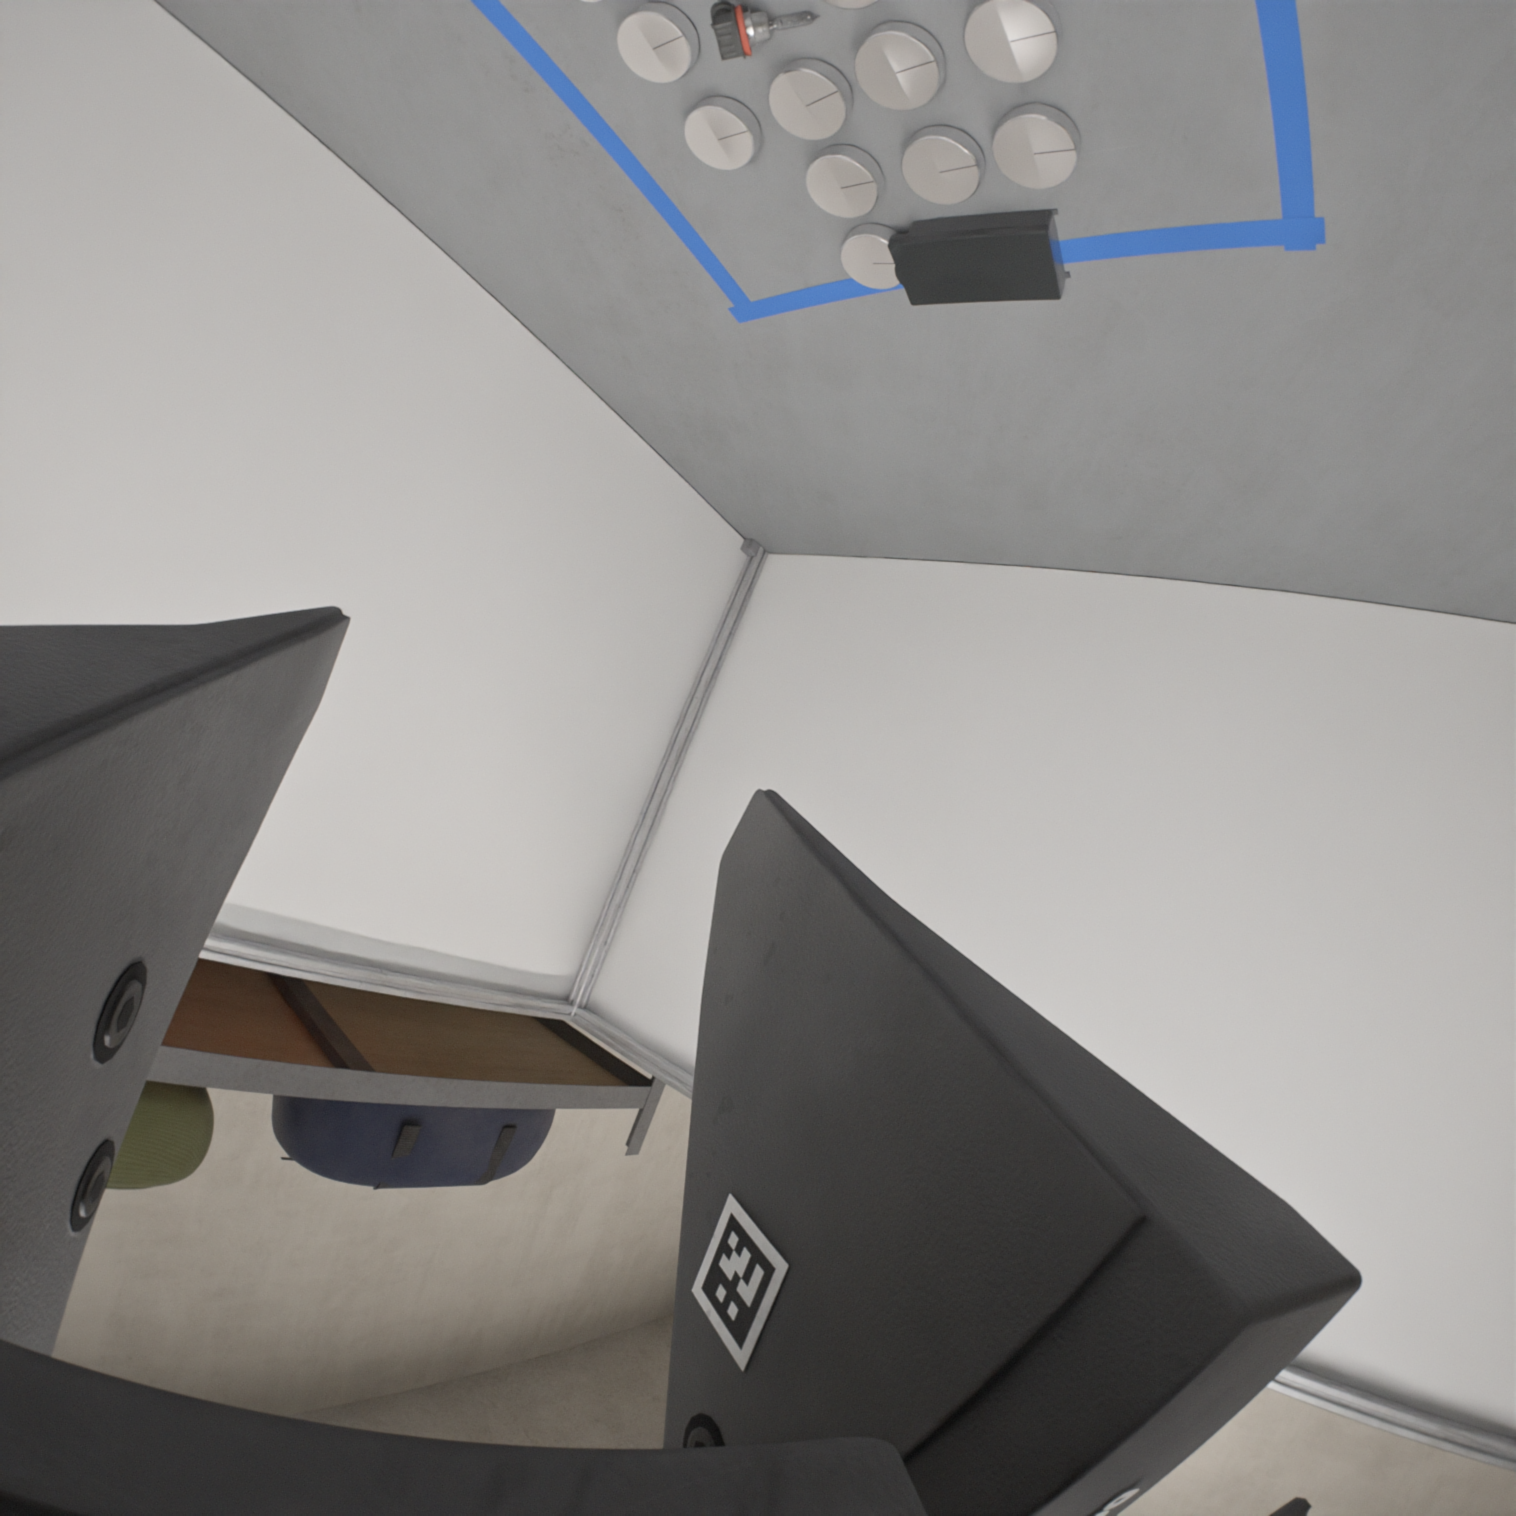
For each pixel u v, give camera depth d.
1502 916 0.448
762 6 0.314
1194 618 0.686
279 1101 0.953
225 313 0.478
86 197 0.367
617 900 0.938
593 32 0.354
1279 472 0.506
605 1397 1.796
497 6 0.344
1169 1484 1.479
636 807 0.963
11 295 0.350
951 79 0.326
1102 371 0.498
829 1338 0.050
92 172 0.363
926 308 0.509
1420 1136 0.430
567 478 0.784
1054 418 0.569
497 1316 1.729
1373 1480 1.197
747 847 0.093
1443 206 0.259
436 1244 1.547
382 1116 0.993
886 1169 0.053
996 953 0.682
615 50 0.364
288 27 0.371
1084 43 0.277
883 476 0.755
